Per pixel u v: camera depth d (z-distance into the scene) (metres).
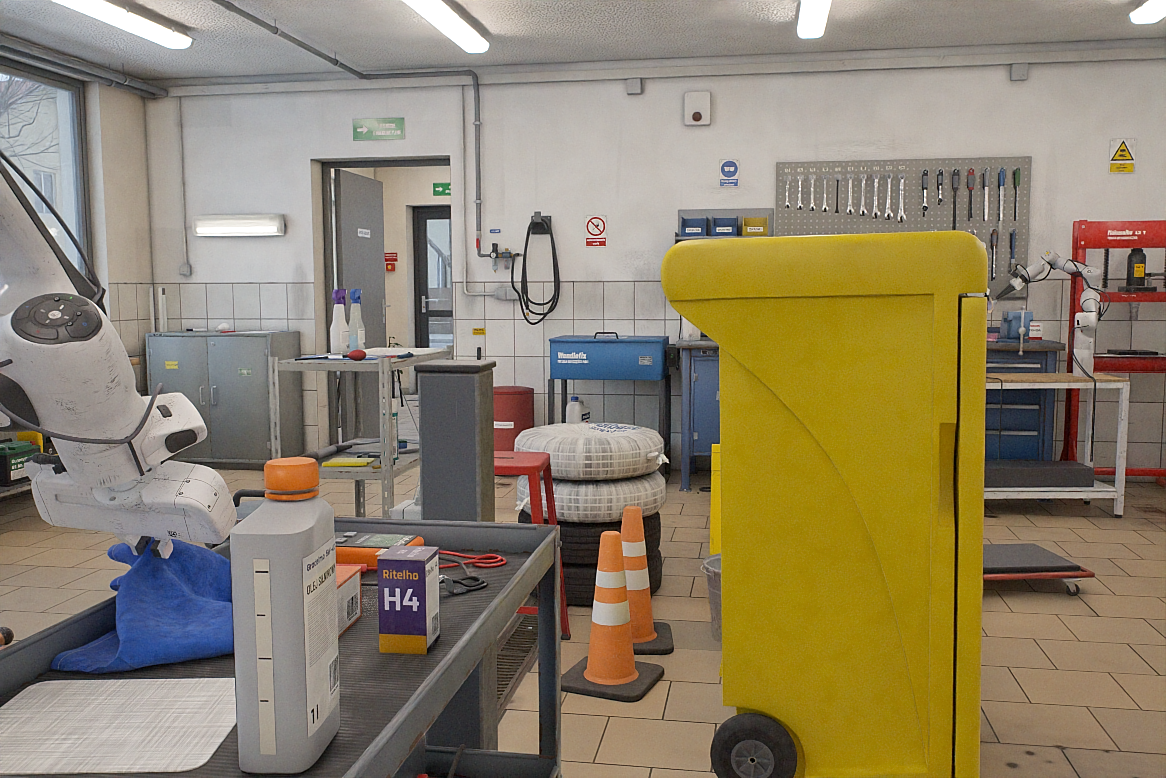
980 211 6.133
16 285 0.968
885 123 6.196
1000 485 5.255
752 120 6.326
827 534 2.290
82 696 0.928
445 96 6.639
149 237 7.074
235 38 5.827
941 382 2.163
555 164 6.562
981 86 6.083
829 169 6.257
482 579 1.273
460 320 6.772
